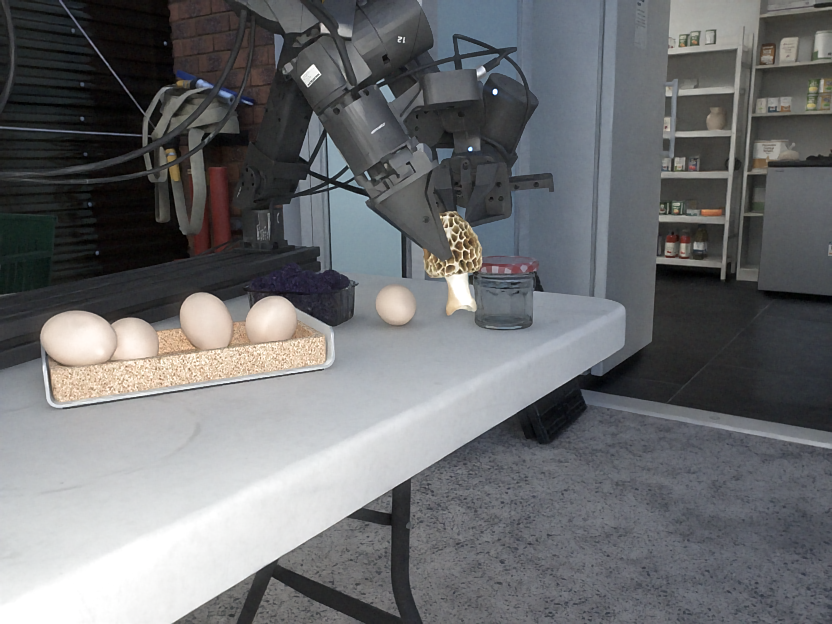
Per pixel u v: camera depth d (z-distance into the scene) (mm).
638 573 1631
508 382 629
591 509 1931
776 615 1475
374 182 657
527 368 657
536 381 676
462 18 2225
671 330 3912
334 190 3358
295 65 586
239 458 437
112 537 346
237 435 474
